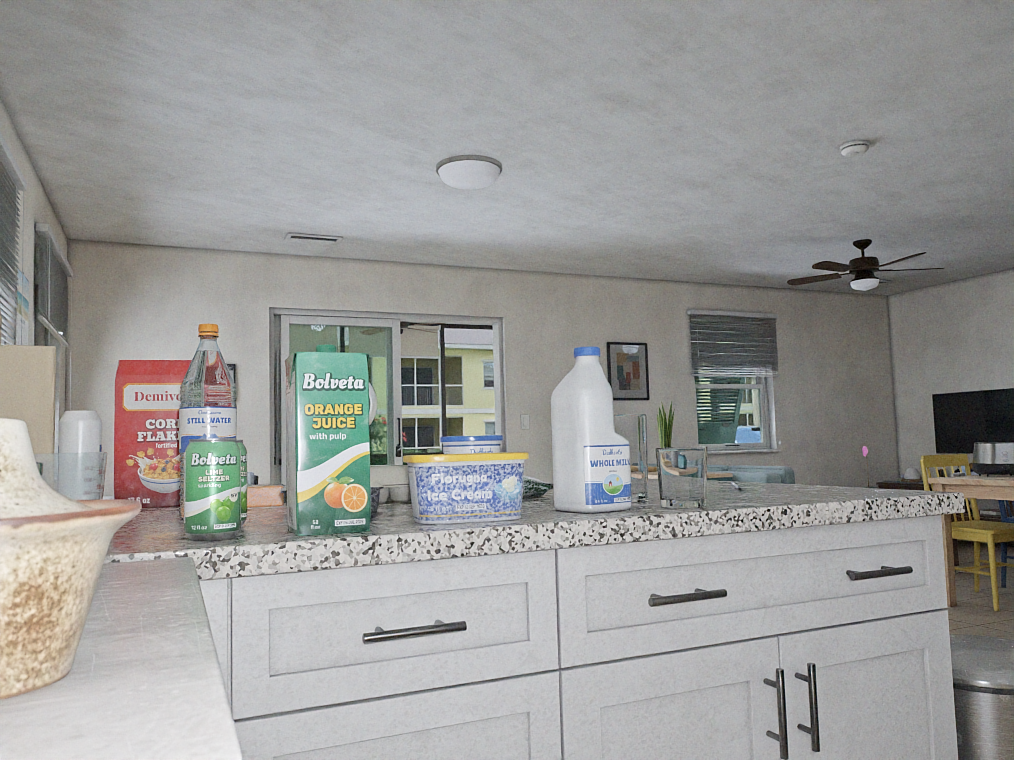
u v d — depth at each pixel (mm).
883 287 7589
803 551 1231
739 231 5376
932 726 1311
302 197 4390
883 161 4072
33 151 3621
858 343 7839
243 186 4180
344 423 984
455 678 990
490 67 2937
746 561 1195
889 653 1286
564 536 1034
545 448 6361
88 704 347
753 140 3733
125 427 1534
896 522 1316
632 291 6819
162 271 5321
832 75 3081
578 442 1157
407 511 1273
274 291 5606
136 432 1539
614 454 1168
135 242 5225
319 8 2512
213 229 4972
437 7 2525
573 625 1062
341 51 2788
